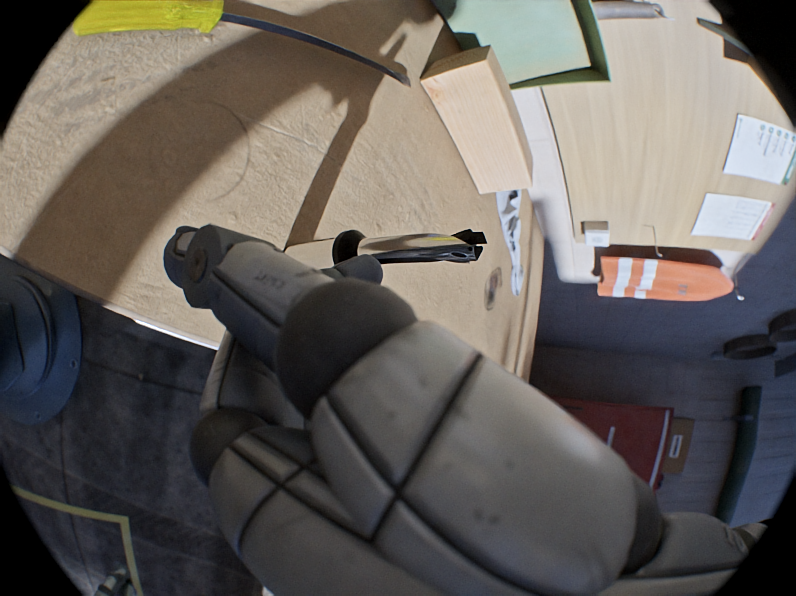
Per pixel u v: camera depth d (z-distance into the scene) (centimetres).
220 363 5.1
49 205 5.9
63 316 43.6
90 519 38.1
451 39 37.5
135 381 66.9
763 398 107.3
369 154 24.2
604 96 38.2
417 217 30.8
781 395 88.2
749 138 21.0
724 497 94.0
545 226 92.7
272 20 13.7
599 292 106.7
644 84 30.5
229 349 5.4
